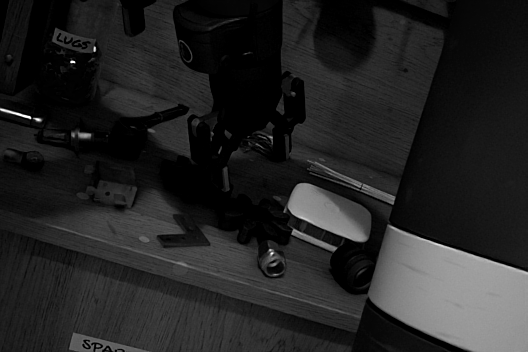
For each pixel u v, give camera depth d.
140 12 0.746
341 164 1.179
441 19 1.105
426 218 0.244
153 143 0.996
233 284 0.763
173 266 0.753
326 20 1.106
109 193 0.800
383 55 1.130
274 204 0.957
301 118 0.801
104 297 0.785
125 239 0.757
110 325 0.802
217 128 0.763
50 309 0.793
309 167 1.118
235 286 0.764
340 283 0.831
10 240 0.755
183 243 0.782
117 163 0.905
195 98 1.162
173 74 1.144
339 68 1.139
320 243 0.886
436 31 1.113
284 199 0.982
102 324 0.801
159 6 1.098
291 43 1.122
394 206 0.271
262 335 0.807
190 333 0.806
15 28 0.932
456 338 0.228
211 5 0.642
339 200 0.956
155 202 0.850
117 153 0.920
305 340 0.810
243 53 0.666
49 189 0.793
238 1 0.631
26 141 0.873
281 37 0.691
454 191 0.237
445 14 1.083
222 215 0.840
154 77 1.147
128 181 0.810
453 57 0.256
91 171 0.836
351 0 1.093
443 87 0.257
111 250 0.745
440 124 0.251
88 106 1.032
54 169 0.836
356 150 1.200
